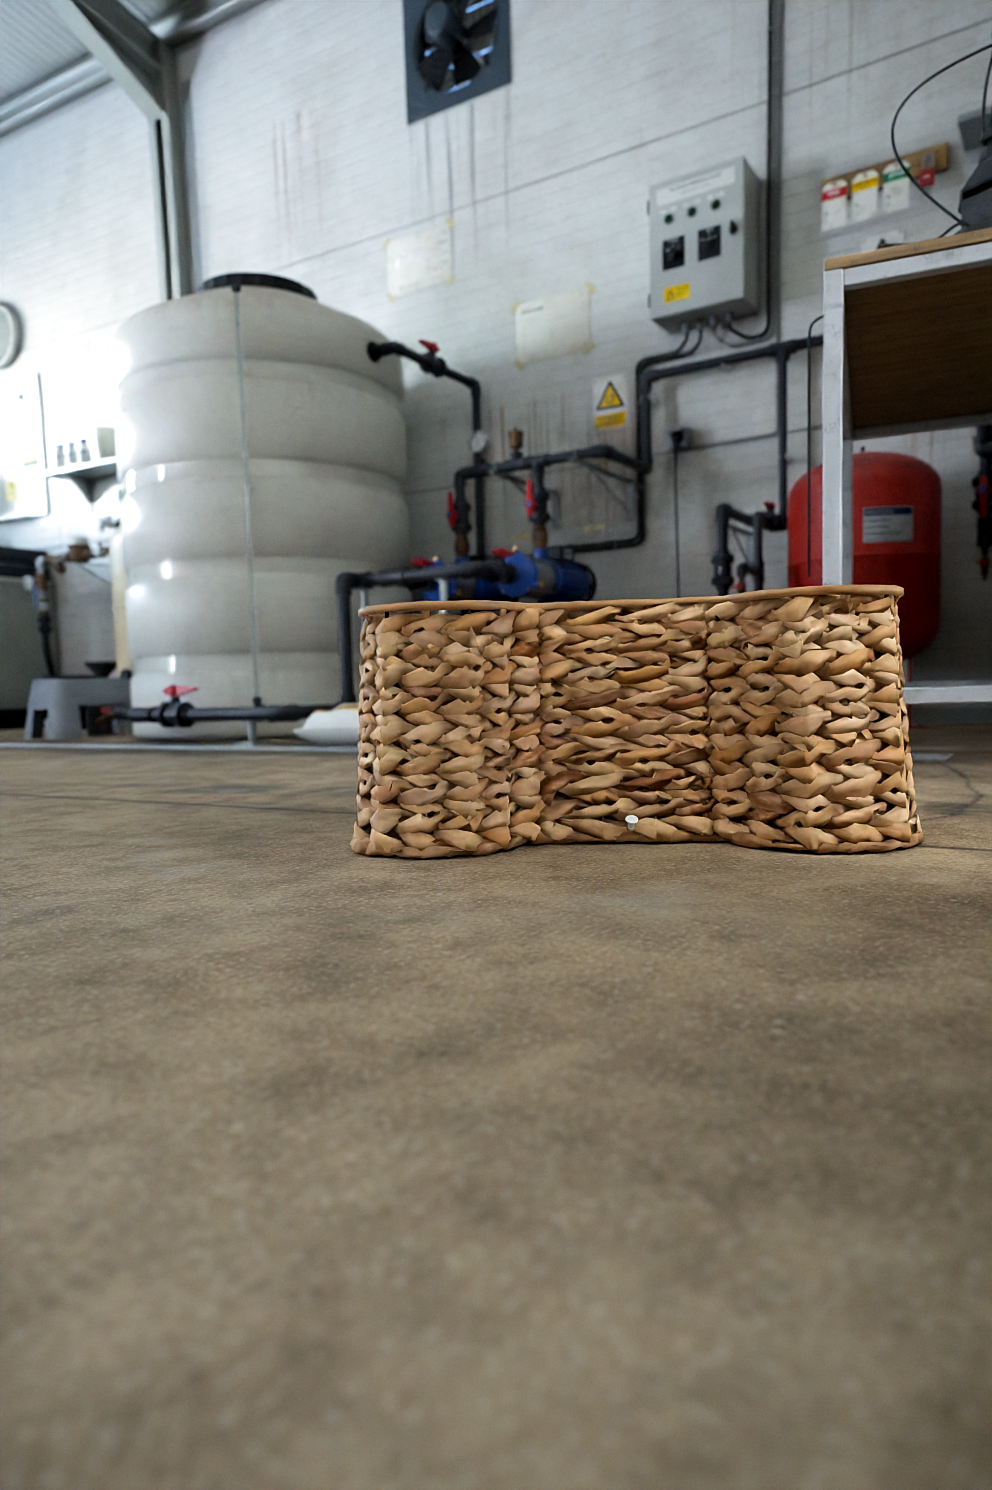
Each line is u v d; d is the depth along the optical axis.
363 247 3.890
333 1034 0.435
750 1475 0.192
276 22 4.031
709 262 3.011
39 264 4.919
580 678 0.914
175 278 4.357
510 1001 0.472
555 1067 0.390
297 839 1.004
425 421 3.797
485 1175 0.307
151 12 4.286
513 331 3.569
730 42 3.104
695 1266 0.258
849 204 2.954
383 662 0.877
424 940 0.590
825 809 0.834
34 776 1.912
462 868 0.818
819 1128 0.333
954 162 2.807
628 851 0.877
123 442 3.199
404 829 0.873
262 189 4.137
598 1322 0.237
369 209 3.861
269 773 1.821
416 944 0.581
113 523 4.260
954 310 1.546
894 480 2.554
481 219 3.605
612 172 3.332
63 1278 0.262
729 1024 0.433
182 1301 0.250
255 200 4.163
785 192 3.046
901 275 1.345
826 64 2.964
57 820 1.220
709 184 2.996
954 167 2.809
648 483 3.340
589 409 3.435
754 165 3.089
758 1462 0.195
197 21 4.175
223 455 3.021
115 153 4.576
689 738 0.905
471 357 3.669
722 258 2.990
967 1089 0.362
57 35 4.446
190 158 4.333
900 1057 0.393
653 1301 0.244
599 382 3.406
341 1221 0.284
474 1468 0.195
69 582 4.995
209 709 2.896
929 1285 0.249
